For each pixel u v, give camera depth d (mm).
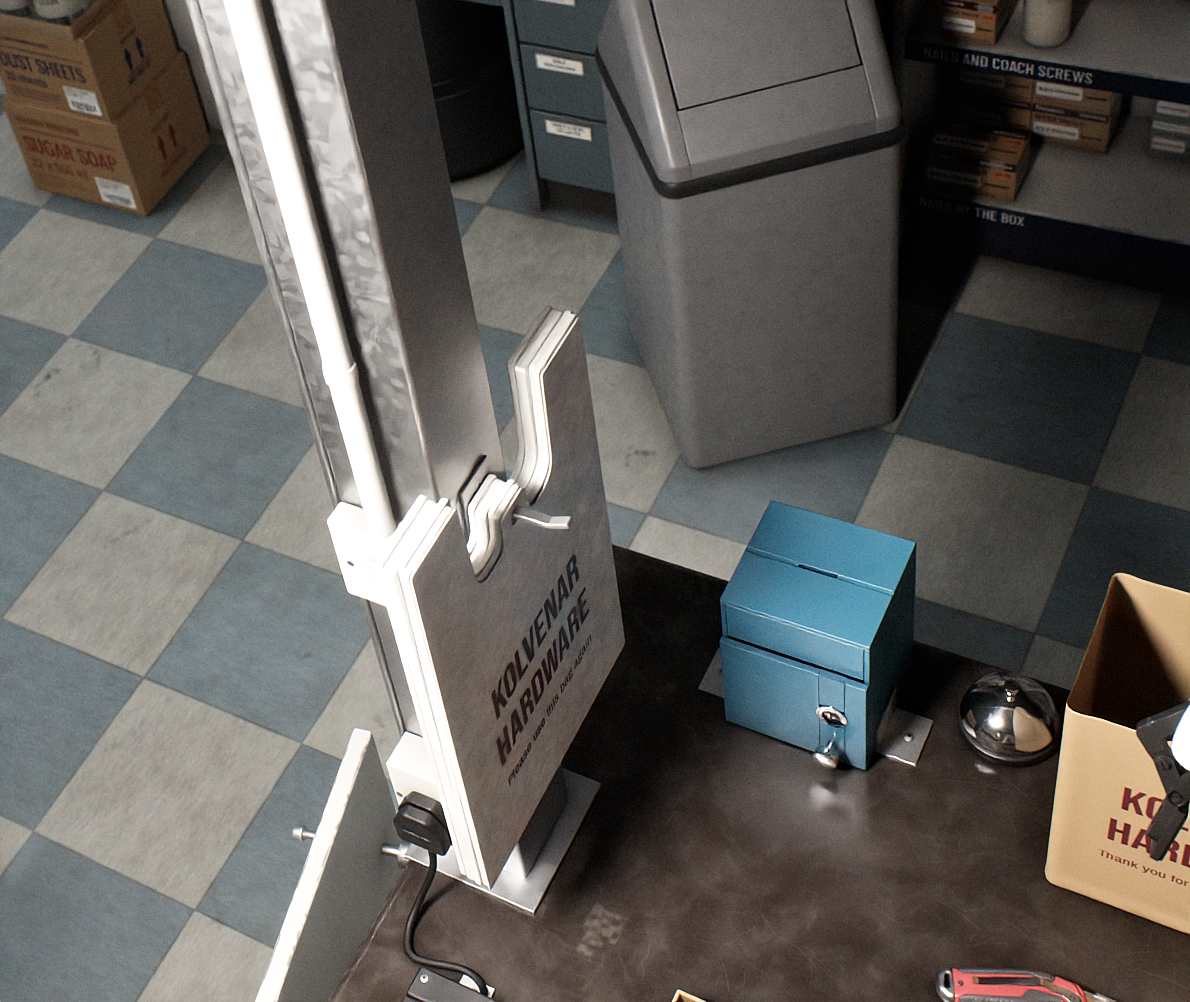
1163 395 2950
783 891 1577
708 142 2596
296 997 1745
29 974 2621
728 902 1580
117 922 2652
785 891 1576
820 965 1524
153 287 3655
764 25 2592
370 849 1915
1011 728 1599
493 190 3656
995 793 1602
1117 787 1402
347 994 1590
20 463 3373
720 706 1720
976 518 2852
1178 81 2799
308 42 1042
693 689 1739
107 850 2742
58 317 3648
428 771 1523
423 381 1228
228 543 3129
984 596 2748
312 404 1296
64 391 3488
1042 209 3109
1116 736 1363
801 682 1601
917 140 3231
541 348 1333
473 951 1595
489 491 1336
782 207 2671
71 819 2794
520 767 1461
